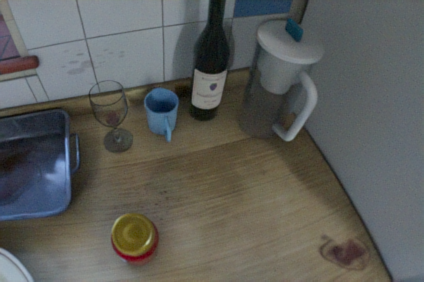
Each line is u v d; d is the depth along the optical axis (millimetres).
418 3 218
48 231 391
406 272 222
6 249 362
